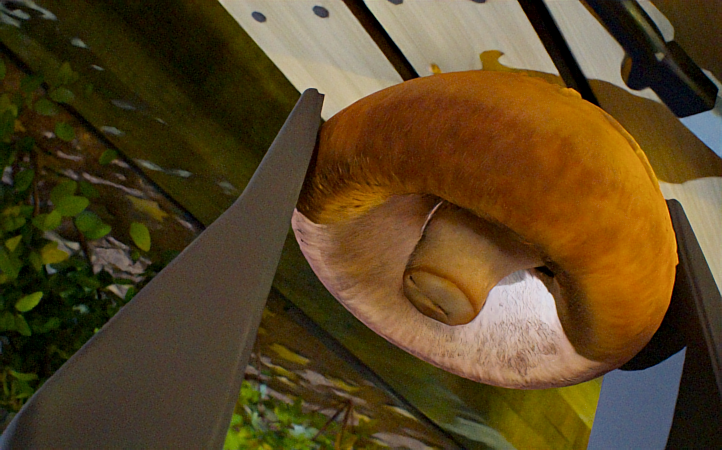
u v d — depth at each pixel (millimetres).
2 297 865
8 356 917
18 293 888
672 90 301
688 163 369
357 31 392
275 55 440
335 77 436
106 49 741
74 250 1464
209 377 87
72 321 992
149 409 83
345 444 1448
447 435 1504
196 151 837
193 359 88
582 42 332
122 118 841
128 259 1374
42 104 725
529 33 342
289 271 1037
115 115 842
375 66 412
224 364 89
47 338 949
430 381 1207
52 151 1062
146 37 779
